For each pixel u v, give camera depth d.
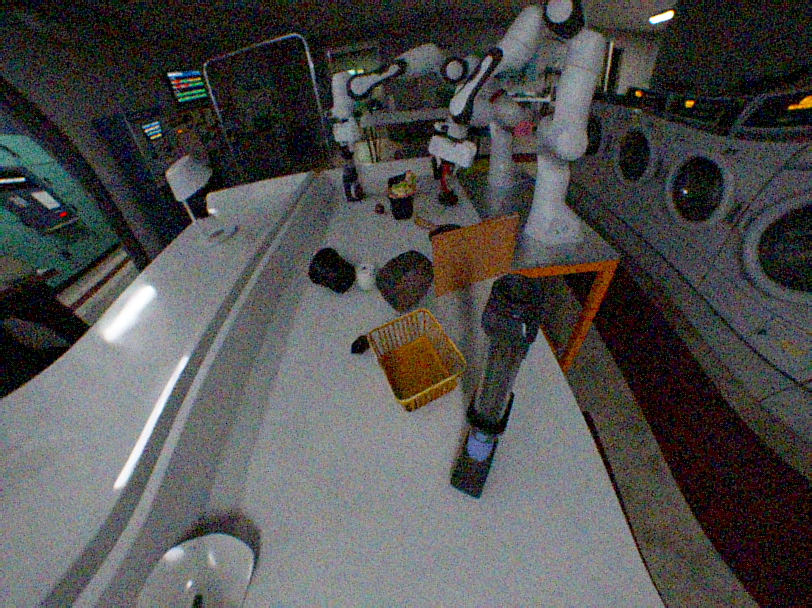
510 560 0.299
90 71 1.834
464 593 0.277
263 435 0.462
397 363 0.558
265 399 0.519
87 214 3.077
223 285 0.843
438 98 3.546
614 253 0.829
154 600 0.254
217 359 0.512
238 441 0.454
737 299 1.143
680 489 0.871
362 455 0.429
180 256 1.058
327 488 0.392
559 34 0.559
